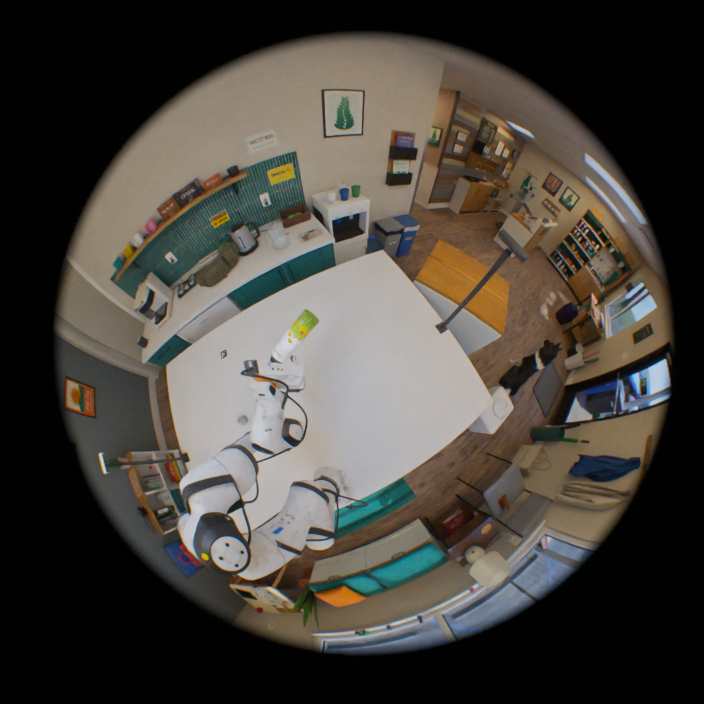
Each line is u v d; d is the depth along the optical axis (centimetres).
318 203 111.6
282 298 100.7
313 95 36.2
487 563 34.4
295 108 42.2
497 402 119.9
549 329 201.3
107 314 59.5
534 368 131.0
